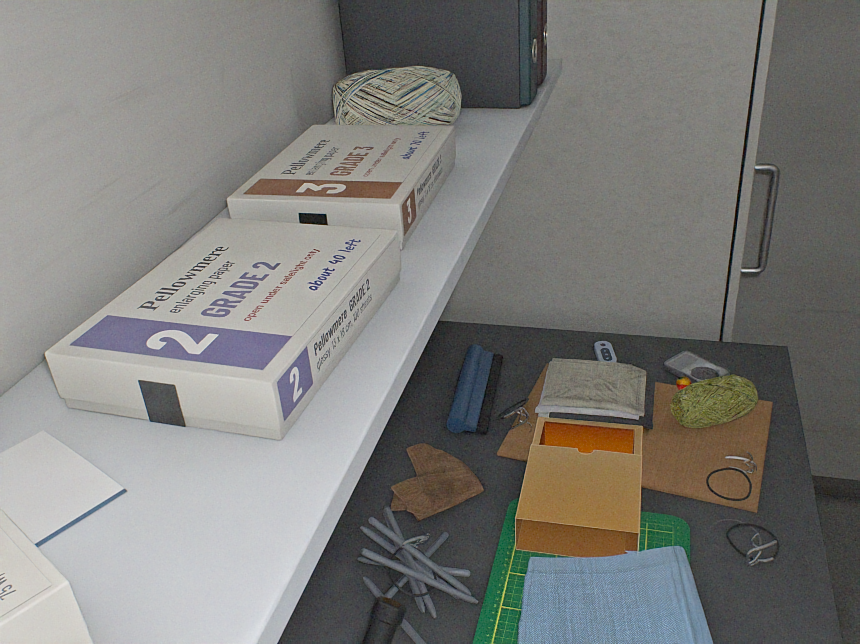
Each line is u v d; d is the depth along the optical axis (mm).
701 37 1185
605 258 1391
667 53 1207
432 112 891
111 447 467
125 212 632
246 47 793
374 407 482
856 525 2132
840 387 2067
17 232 527
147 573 383
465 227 695
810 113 1770
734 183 1275
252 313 506
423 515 1053
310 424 472
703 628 860
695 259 1352
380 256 572
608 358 1325
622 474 1024
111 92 606
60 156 560
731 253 1336
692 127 1249
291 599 379
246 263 568
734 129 1236
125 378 472
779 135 1807
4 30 506
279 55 860
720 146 1253
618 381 1250
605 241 1376
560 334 1418
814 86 1742
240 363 457
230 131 775
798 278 1955
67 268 574
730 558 968
